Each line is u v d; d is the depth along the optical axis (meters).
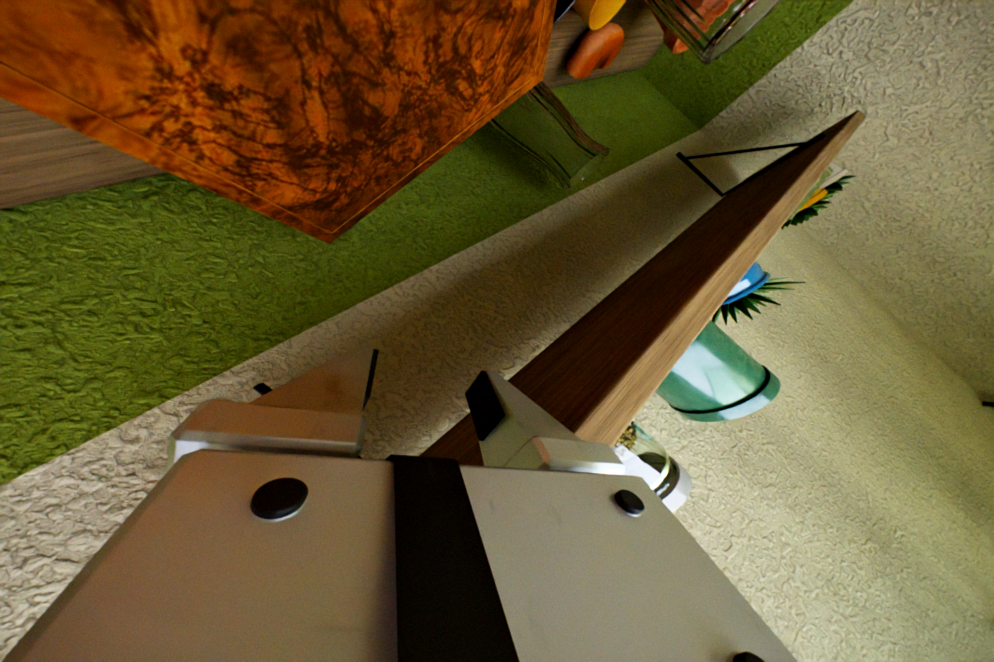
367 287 0.306
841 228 0.676
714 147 0.688
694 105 0.665
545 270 0.395
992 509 0.601
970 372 0.735
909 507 0.507
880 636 0.394
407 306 0.314
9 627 0.171
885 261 0.675
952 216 0.575
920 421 0.614
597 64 0.462
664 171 0.578
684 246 0.369
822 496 0.441
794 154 0.504
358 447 0.060
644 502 0.069
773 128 0.623
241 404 0.058
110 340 0.225
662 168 0.579
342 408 0.072
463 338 0.324
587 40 0.422
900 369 0.657
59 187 0.225
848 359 0.593
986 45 0.441
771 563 0.371
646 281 0.321
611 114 0.578
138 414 0.218
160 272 0.249
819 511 0.429
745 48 0.568
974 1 0.423
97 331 0.224
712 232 0.337
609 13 0.367
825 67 0.533
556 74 0.483
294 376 0.259
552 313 0.376
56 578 0.182
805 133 0.603
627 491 0.067
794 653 0.342
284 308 0.273
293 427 0.057
